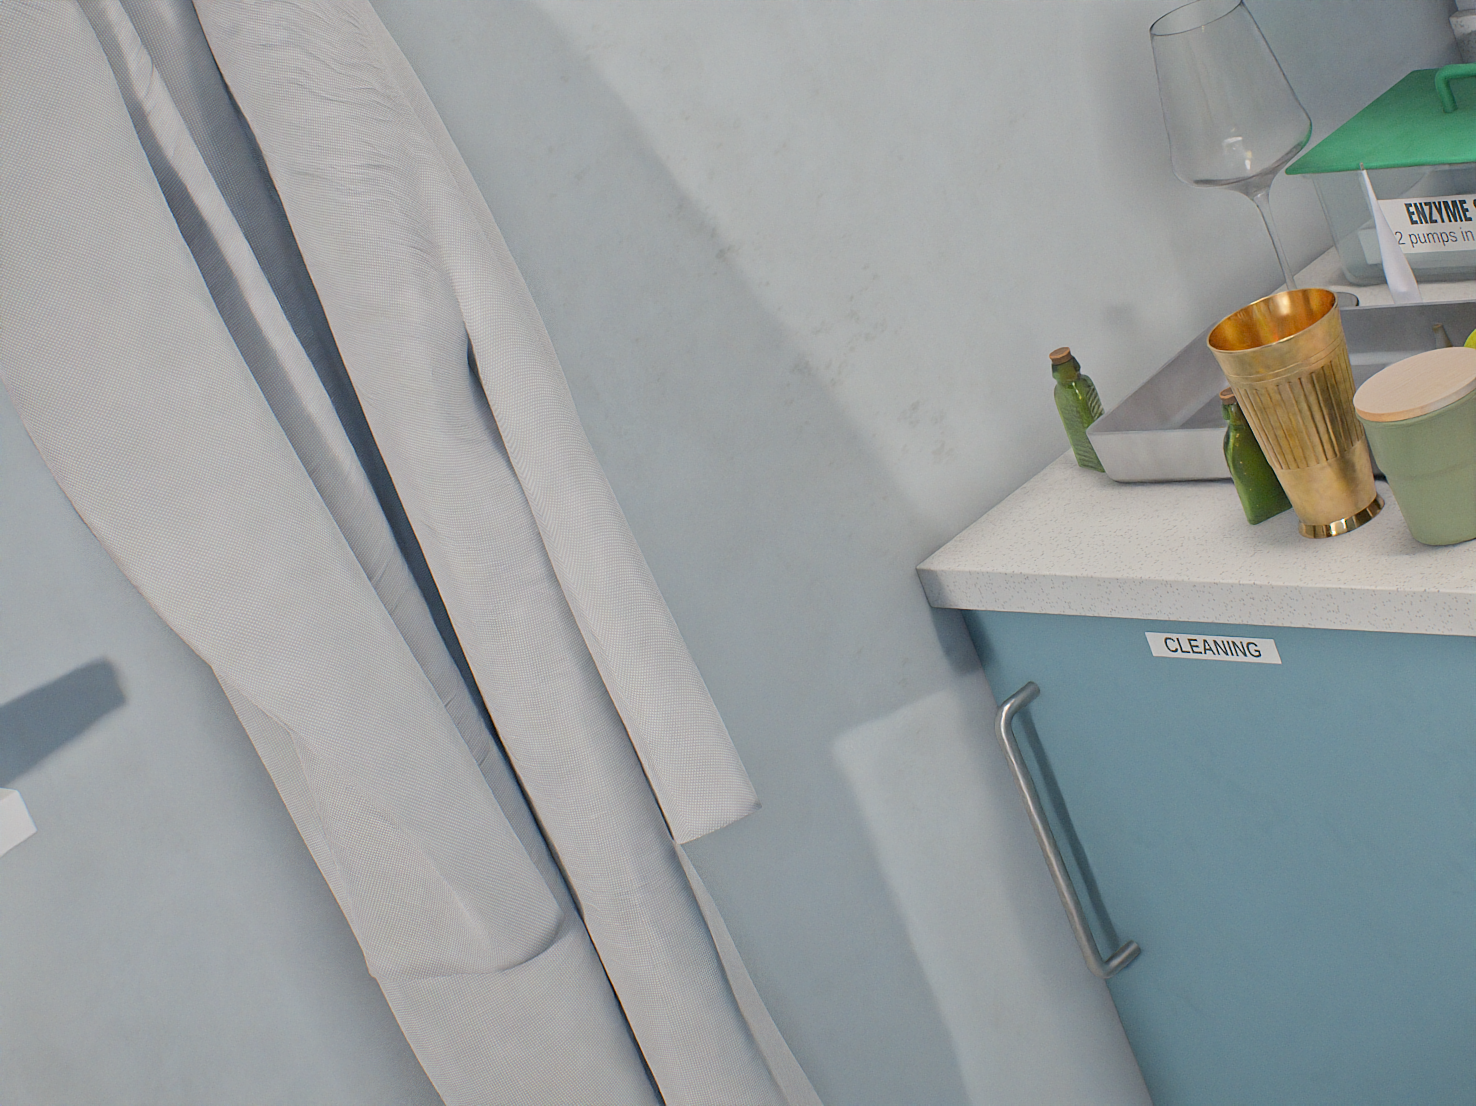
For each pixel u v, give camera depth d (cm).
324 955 236.3
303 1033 235.2
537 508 228.2
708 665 255.9
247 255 221.8
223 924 231.6
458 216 227.5
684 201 254.7
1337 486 245.9
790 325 260.5
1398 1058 261.2
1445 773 244.9
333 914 236.7
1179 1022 275.5
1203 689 256.7
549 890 231.1
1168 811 265.1
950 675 269.8
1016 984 273.7
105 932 226.3
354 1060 237.6
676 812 229.6
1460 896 249.3
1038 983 275.1
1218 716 257.0
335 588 220.0
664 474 253.6
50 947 223.9
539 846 233.1
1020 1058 274.0
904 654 267.0
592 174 249.9
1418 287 280.9
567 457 228.5
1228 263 287.8
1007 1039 273.2
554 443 228.2
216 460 216.3
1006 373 273.3
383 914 230.4
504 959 229.7
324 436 224.7
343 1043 237.1
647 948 233.8
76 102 213.7
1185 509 259.7
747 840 258.0
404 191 225.0
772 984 259.3
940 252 269.3
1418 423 236.0
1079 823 272.3
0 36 212.9
